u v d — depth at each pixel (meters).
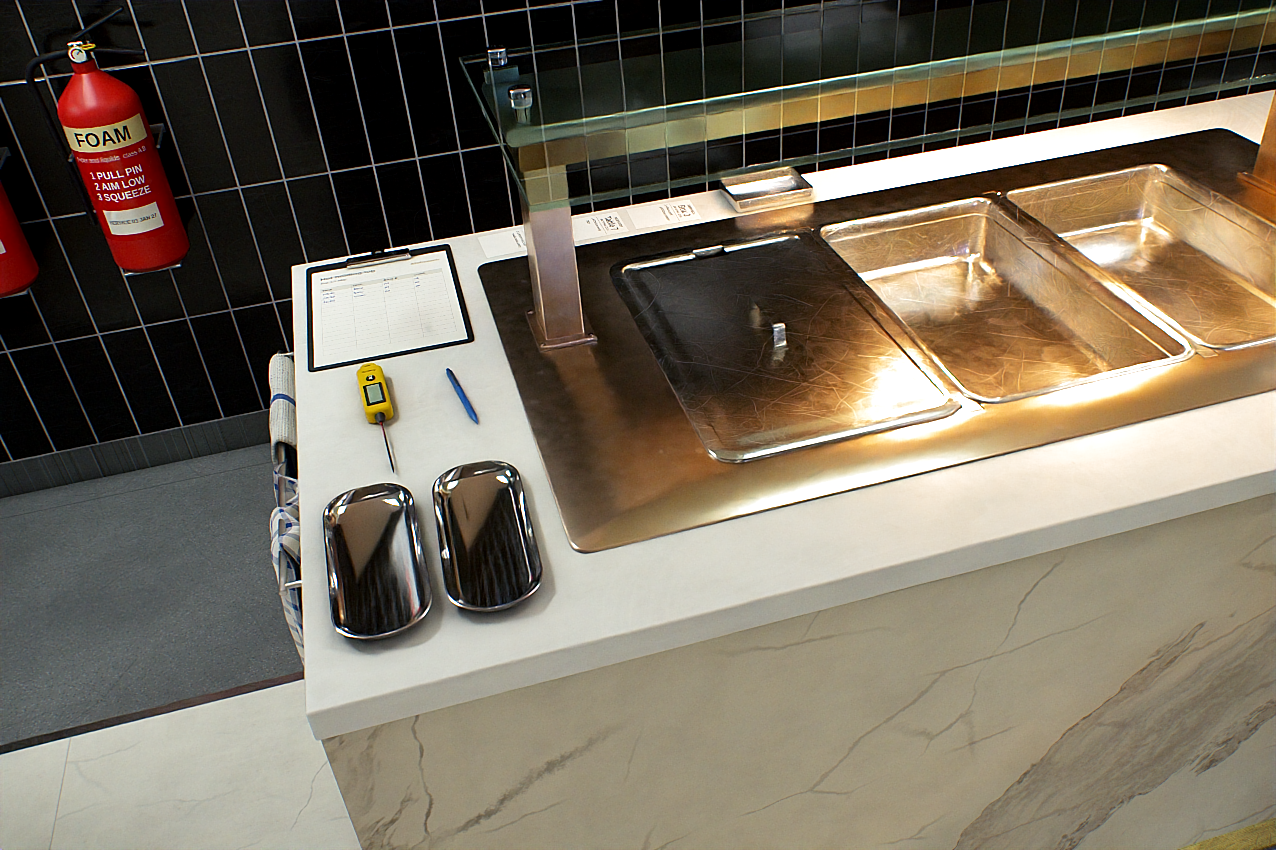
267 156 2.482
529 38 2.495
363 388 1.387
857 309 1.497
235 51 2.342
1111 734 1.436
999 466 1.211
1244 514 1.246
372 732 1.056
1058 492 1.170
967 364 1.543
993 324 1.624
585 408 1.349
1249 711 1.503
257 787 2.007
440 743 1.091
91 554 2.573
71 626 2.381
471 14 2.431
